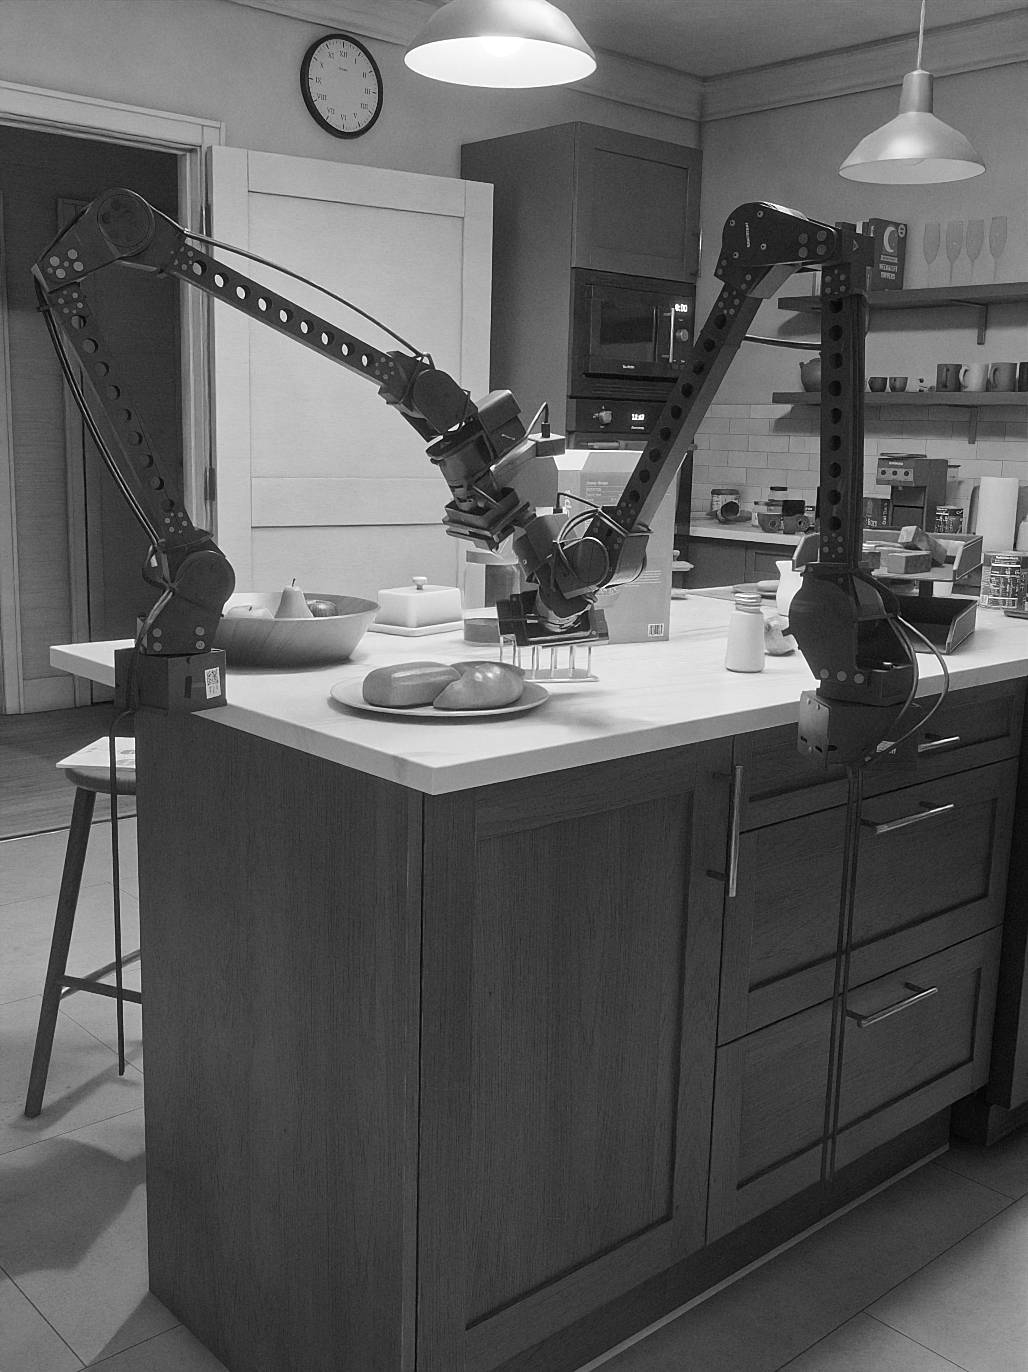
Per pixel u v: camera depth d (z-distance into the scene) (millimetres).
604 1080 1678
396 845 1411
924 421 4887
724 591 2910
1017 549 4237
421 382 1621
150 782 1809
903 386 4787
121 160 5748
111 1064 2673
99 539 5918
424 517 4598
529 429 1697
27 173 5497
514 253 4579
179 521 1553
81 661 1928
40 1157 2331
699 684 1834
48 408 5701
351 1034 1512
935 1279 2057
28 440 5666
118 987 1543
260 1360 1750
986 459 4726
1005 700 2210
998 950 2311
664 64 5133
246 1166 1723
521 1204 1610
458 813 1437
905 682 1396
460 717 1585
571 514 2103
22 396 5621
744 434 5485
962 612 2234
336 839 1493
